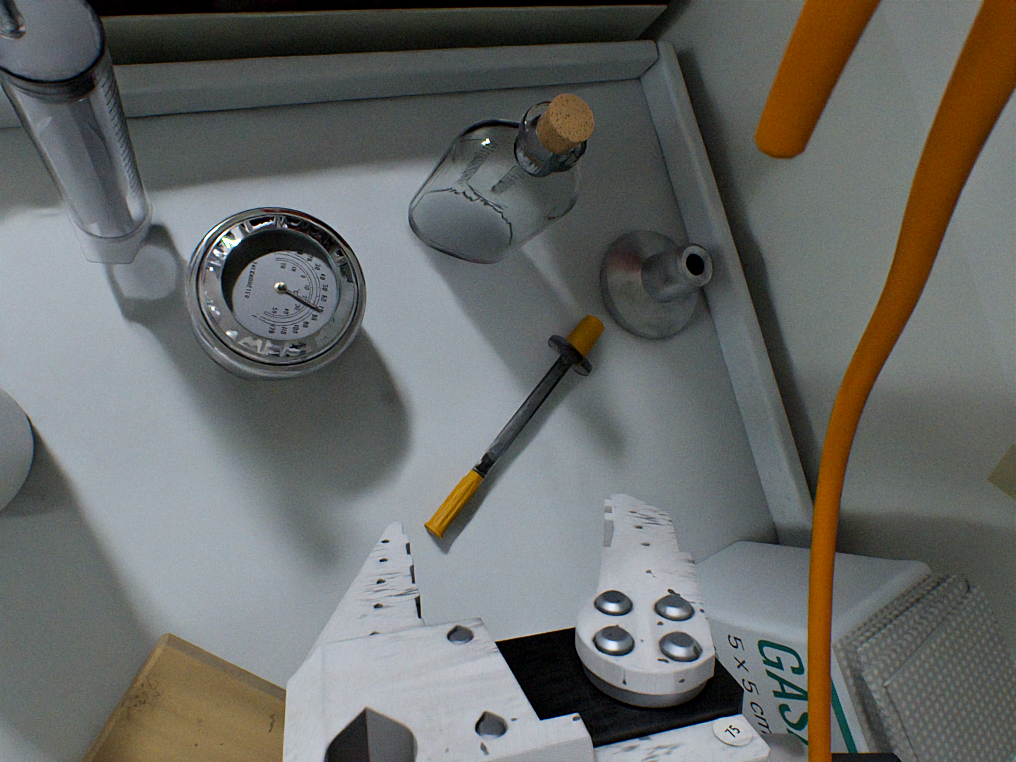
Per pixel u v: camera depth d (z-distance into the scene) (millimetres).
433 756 86
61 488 203
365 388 244
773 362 318
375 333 249
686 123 298
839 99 258
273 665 219
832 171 268
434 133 271
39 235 211
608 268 286
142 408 215
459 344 261
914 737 182
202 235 231
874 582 215
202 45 237
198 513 217
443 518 241
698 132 300
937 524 263
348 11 243
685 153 300
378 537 238
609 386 285
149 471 213
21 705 191
